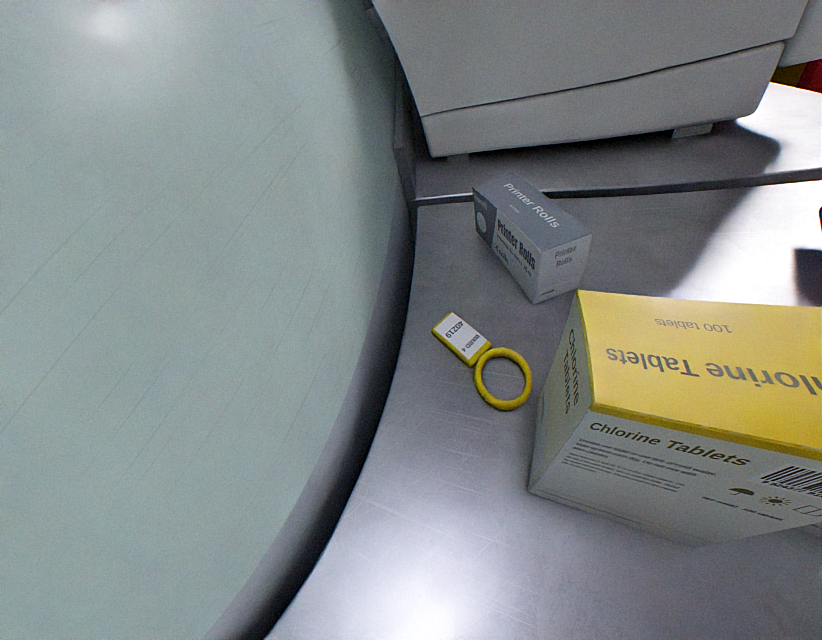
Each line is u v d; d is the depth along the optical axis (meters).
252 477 0.124
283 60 0.117
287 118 0.118
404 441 0.155
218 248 0.098
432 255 0.213
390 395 0.185
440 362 0.160
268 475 0.131
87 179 0.073
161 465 0.095
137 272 0.084
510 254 0.116
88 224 0.075
